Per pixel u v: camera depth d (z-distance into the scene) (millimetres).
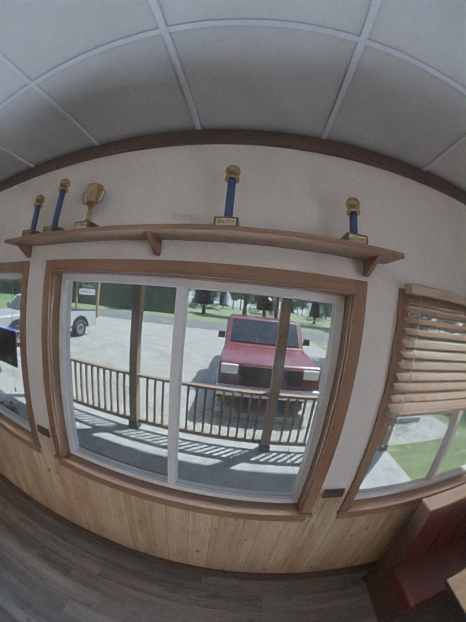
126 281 1049
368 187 821
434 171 715
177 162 920
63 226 1009
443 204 760
